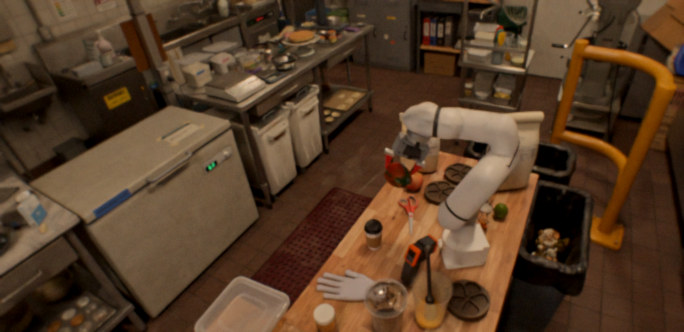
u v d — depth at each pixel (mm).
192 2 4119
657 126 1861
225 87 2326
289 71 2676
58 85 3295
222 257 2505
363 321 1090
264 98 2463
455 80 4506
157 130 2208
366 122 3833
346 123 3845
